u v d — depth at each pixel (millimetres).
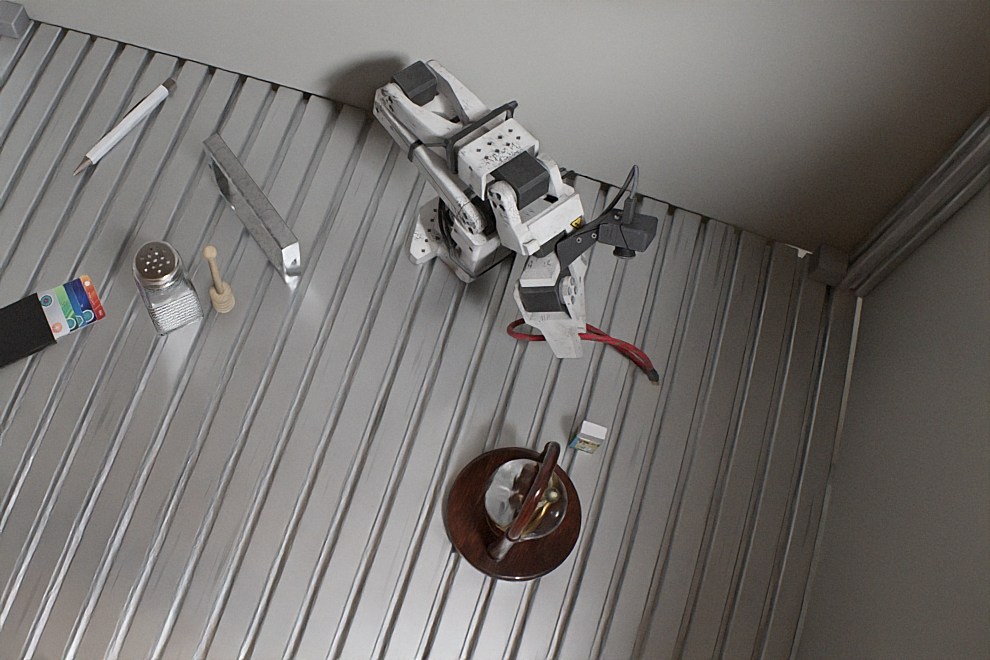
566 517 810
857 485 772
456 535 807
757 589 799
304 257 911
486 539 805
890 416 748
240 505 834
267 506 833
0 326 887
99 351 883
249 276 905
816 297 889
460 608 801
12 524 831
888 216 799
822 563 791
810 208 844
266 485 852
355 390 867
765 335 877
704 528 818
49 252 932
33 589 812
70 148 970
